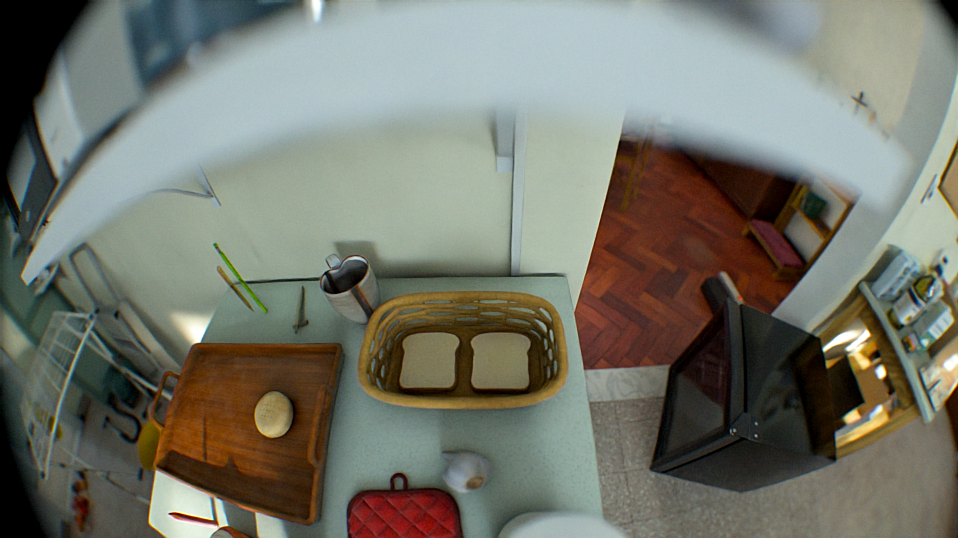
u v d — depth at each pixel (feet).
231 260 1.661
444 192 1.447
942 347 1.064
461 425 1.290
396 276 1.909
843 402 2.557
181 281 1.761
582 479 1.146
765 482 2.376
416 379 1.354
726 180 7.250
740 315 2.726
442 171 1.354
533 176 1.396
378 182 1.368
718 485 2.874
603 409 3.805
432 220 1.580
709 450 2.257
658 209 6.932
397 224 1.585
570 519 0.497
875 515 1.957
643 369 4.182
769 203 6.001
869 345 3.242
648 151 6.075
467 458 1.041
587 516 0.500
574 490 1.116
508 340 1.505
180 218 1.283
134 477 2.027
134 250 1.362
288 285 1.790
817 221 5.022
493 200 1.500
